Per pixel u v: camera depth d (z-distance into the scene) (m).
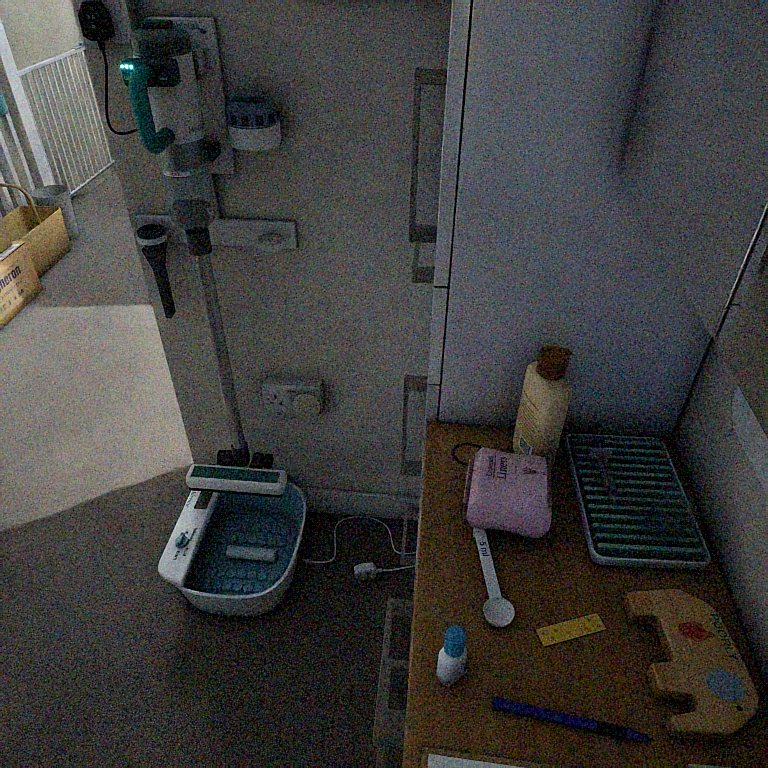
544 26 0.557
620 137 0.610
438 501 0.750
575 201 0.655
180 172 1.071
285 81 1.100
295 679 1.437
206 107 1.129
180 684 1.424
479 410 0.849
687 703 0.561
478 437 0.839
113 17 1.031
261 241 1.263
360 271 1.326
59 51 3.657
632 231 0.669
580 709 0.559
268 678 1.438
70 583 1.629
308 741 1.331
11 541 1.732
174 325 1.465
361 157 1.172
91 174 4.128
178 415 2.157
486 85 0.593
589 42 0.561
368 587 1.630
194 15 1.048
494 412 0.849
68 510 1.822
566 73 0.579
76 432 2.085
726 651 0.581
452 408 0.852
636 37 0.555
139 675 1.439
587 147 0.619
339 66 1.076
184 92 1.001
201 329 1.464
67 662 1.461
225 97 1.123
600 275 0.706
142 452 2.014
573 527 0.721
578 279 0.711
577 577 0.668
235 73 1.100
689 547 0.690
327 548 1.726
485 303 0.743
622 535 0.689
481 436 0.841
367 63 1.069
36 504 1.838
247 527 1.744
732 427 0.681
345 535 1.762
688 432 0.801
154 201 1.270
